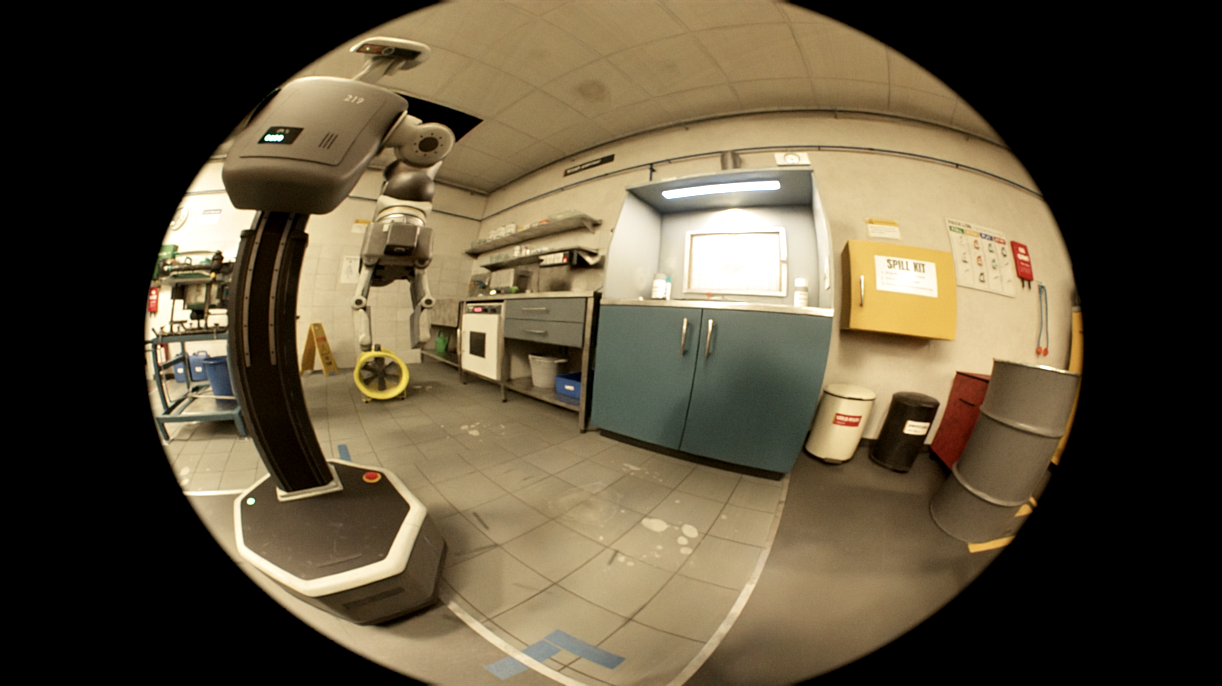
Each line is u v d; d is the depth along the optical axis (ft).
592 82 3.406
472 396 6.125
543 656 0.442
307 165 0.423
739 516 2.249
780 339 2.798
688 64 2.461
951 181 1.668
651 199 4.527
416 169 1.018
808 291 3.838
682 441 3.523
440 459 3.044
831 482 2.649
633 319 3.864
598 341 4.226
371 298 7.467
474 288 9.724
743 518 2.202
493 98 3.699
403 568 0.674
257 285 0.662
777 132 3.784
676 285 5.188
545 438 4.274
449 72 2.171
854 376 3.815
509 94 3.634
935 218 2.333
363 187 5.735
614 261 4.215
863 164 2.935
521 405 5.888
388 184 0.674
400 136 0.754
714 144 4.724
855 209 3.392
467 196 9.384
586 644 0.616
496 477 2.881
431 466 2.812
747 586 1.157
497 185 9.015
